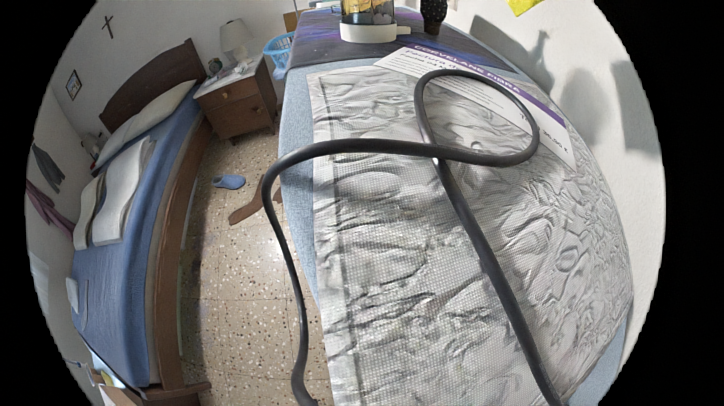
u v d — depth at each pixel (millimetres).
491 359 55
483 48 217
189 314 845
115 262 461
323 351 766
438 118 123
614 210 69
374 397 55
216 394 617
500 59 198
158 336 486
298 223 95
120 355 264
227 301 890
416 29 246
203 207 1185
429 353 62
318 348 774
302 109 137
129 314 396
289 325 831
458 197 86
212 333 801
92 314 316
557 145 107
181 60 896
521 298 66
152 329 491
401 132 117
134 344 352
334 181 103
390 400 54
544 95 152
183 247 1038
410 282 77
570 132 119
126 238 511
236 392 641
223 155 1402
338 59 178
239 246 1036
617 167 81
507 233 82
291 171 110
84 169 930
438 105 130
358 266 82
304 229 93
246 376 695
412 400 53
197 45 884
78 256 479
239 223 1105
